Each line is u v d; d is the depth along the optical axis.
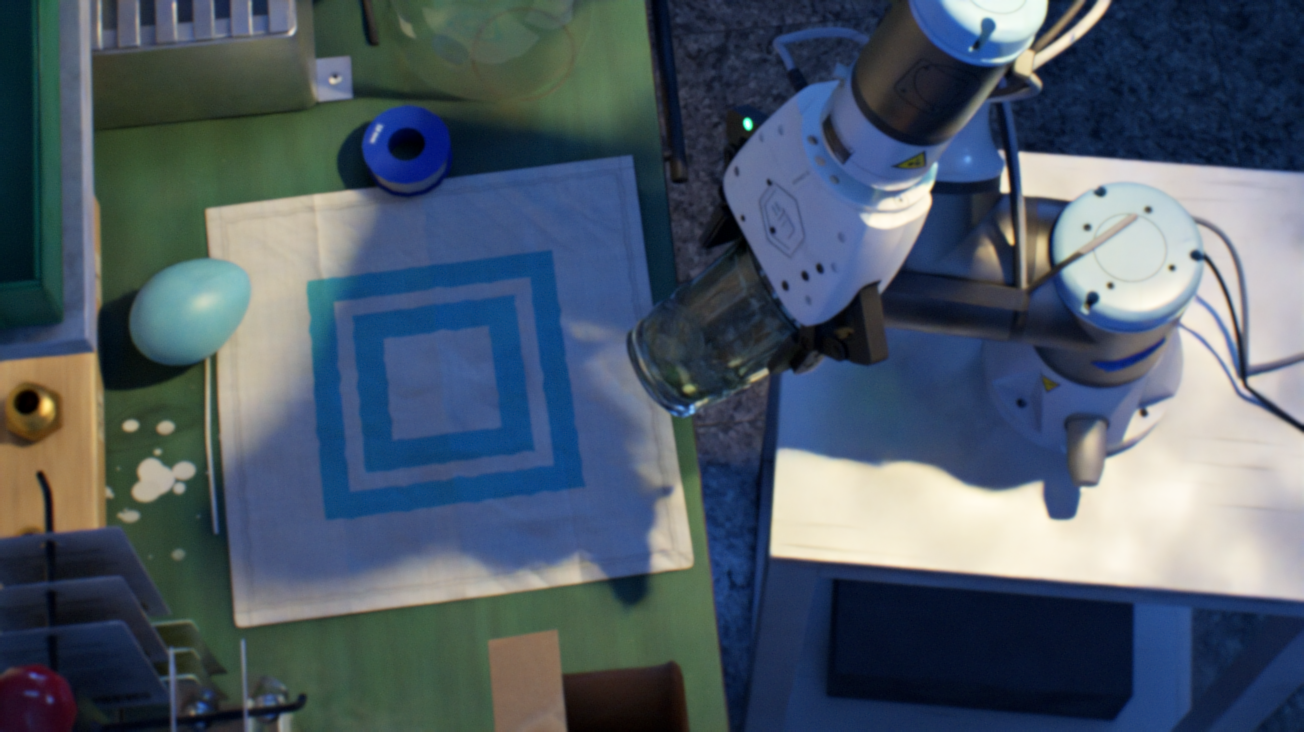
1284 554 1.674
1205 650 2.443
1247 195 1.774
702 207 2.627
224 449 1.593
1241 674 1.924
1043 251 1.549
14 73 1.142
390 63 1.699
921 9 1.239
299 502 1.579
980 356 1.730
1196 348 1.731
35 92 1.092
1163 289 1.529
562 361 1.613
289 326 1.625
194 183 1.666
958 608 2.207
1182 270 1.534
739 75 2.685
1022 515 1.686
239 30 1.582
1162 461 1.700
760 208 1.406
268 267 1.641
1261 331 1.735
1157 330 1.547
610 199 1.657
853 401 1.718
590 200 1.656
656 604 1.554
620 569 1.561
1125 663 2.187
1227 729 2.025
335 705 1.532
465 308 1.628
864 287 1.385
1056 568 1.672
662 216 1.654
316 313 1.628
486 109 1.685
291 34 1.587
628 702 1.420
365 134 1.655
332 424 1.599
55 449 1.565
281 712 1.127
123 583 1.152
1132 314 1.524
